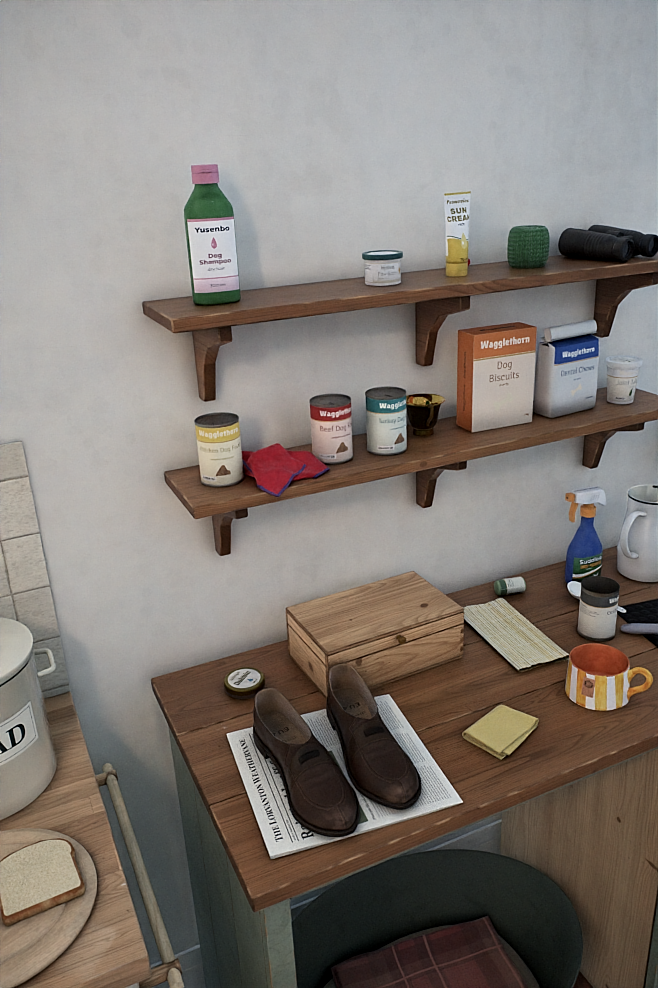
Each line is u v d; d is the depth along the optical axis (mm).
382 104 1434
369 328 1567
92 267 1322
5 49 1176
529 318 1716
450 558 1841
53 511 1426
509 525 1883
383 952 1941
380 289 1382
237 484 1413
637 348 1870
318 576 1706
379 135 1450
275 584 1668
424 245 1558
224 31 1289
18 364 1323
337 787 1235
